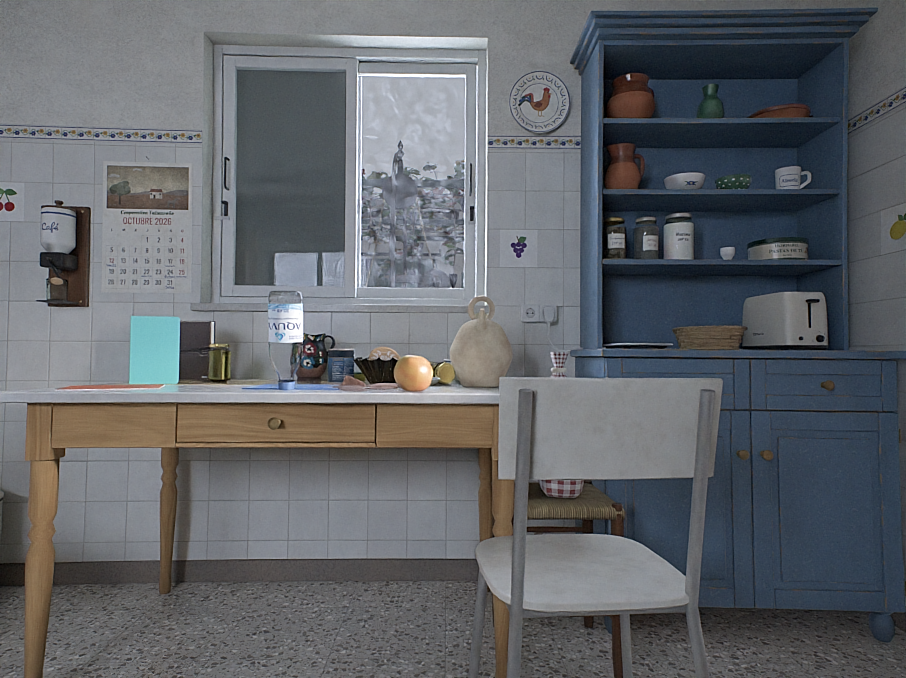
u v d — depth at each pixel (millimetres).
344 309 2241
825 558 1795
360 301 2358
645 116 2092
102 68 2285
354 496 2237
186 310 2252
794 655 1725
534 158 2286
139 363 1830
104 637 1804
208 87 2335
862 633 1876
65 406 1475
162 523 2112
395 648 1721
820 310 1902
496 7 2310
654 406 954
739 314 2249
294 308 1517
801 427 1805
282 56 2398
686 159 2266
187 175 2265
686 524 1793
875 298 2011
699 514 969
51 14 2289
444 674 1585
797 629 1887
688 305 2248
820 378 1817
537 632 1825
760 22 1979
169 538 2119
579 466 953
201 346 2045
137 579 2214
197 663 1646
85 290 2233
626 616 1293
